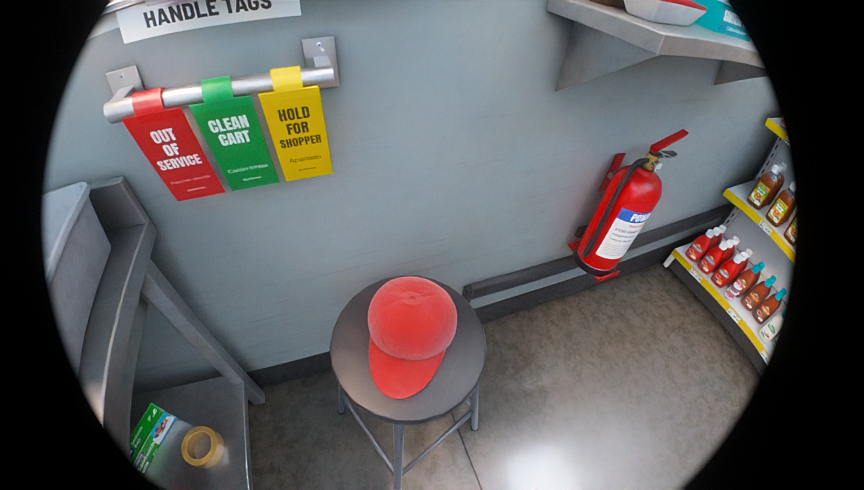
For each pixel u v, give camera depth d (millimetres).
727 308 1332
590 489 953
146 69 434
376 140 652
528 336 1374
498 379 1239
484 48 595
